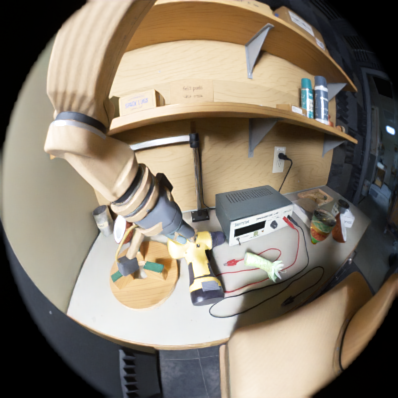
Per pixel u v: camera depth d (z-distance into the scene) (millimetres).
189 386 262
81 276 238
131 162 106
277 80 395
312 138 537
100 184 81
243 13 140
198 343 162
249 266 321
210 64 346
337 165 644
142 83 330
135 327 172
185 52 310
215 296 220
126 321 178
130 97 218
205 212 539
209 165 504
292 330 82
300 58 286
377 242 675
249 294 252
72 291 183
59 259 172
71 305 136
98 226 394
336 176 704
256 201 420
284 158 495
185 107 224
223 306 234
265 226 389
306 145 548
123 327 162
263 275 290
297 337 71
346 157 667
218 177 532
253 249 370
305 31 140
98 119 62
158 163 463
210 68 353
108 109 69
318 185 690
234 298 248
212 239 359
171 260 334
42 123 106
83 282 223
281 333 85
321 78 270
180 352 515
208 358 482
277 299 224
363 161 668
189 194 538
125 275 118
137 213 119
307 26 124
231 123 452
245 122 459
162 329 182
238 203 417
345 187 776
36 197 116
